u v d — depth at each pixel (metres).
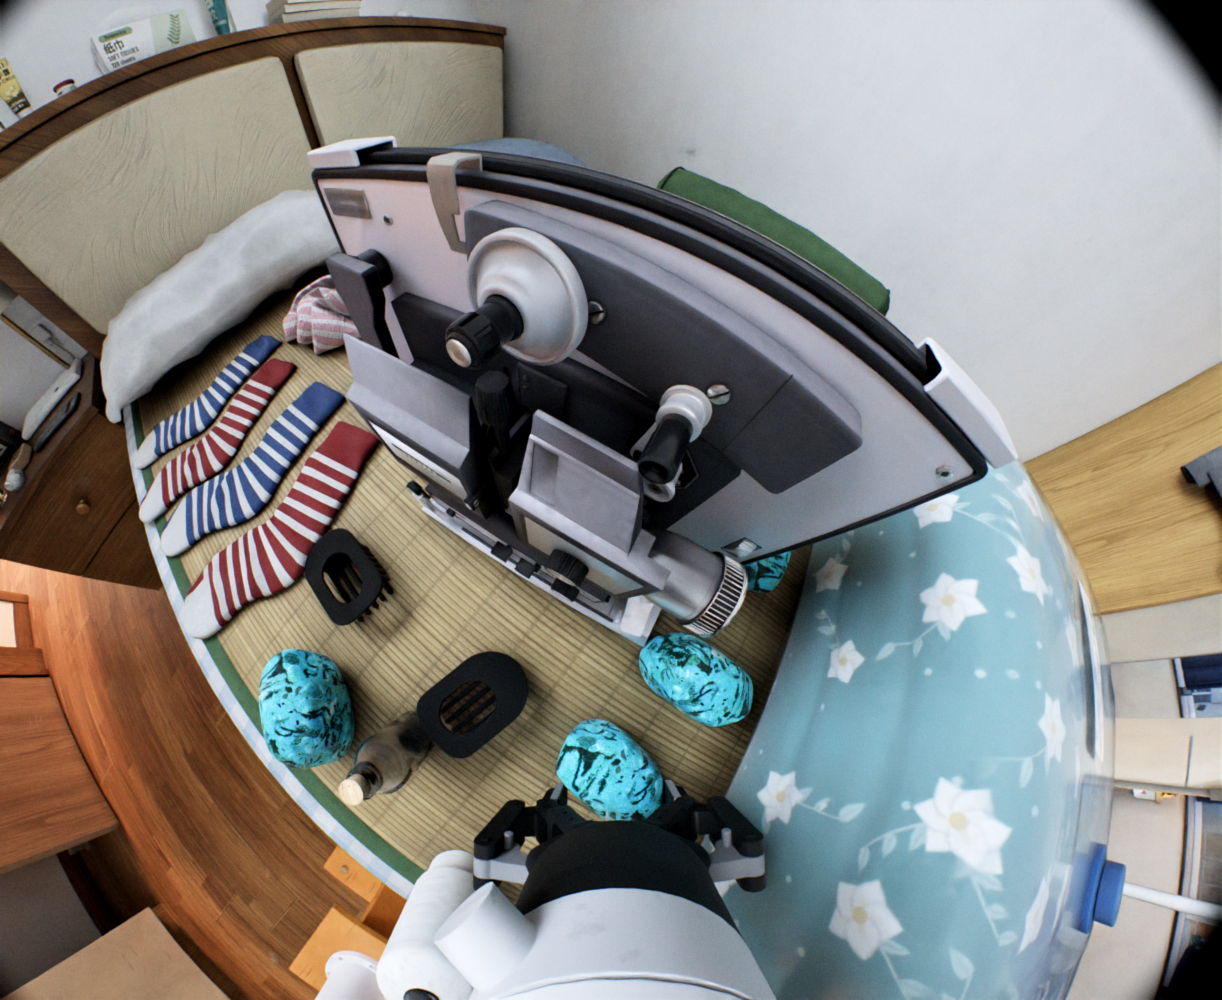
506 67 0.509
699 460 0.105
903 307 0.532
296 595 0.215
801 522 0.113
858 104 0.257
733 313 0.062
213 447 0.241
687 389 0.076
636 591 0.132
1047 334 0.269
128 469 0.321
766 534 0.135
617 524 0.103
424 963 0.063
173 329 0.218
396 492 0.267
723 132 0.478
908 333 0.567
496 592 0.247
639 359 0.079
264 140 0.266
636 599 0.245
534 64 0.482
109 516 0.302
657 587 0.110
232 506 0.223
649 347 0.074
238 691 0.169
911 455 0.062
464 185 0.063
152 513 0.196
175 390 0.269
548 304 0.061
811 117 0.339
